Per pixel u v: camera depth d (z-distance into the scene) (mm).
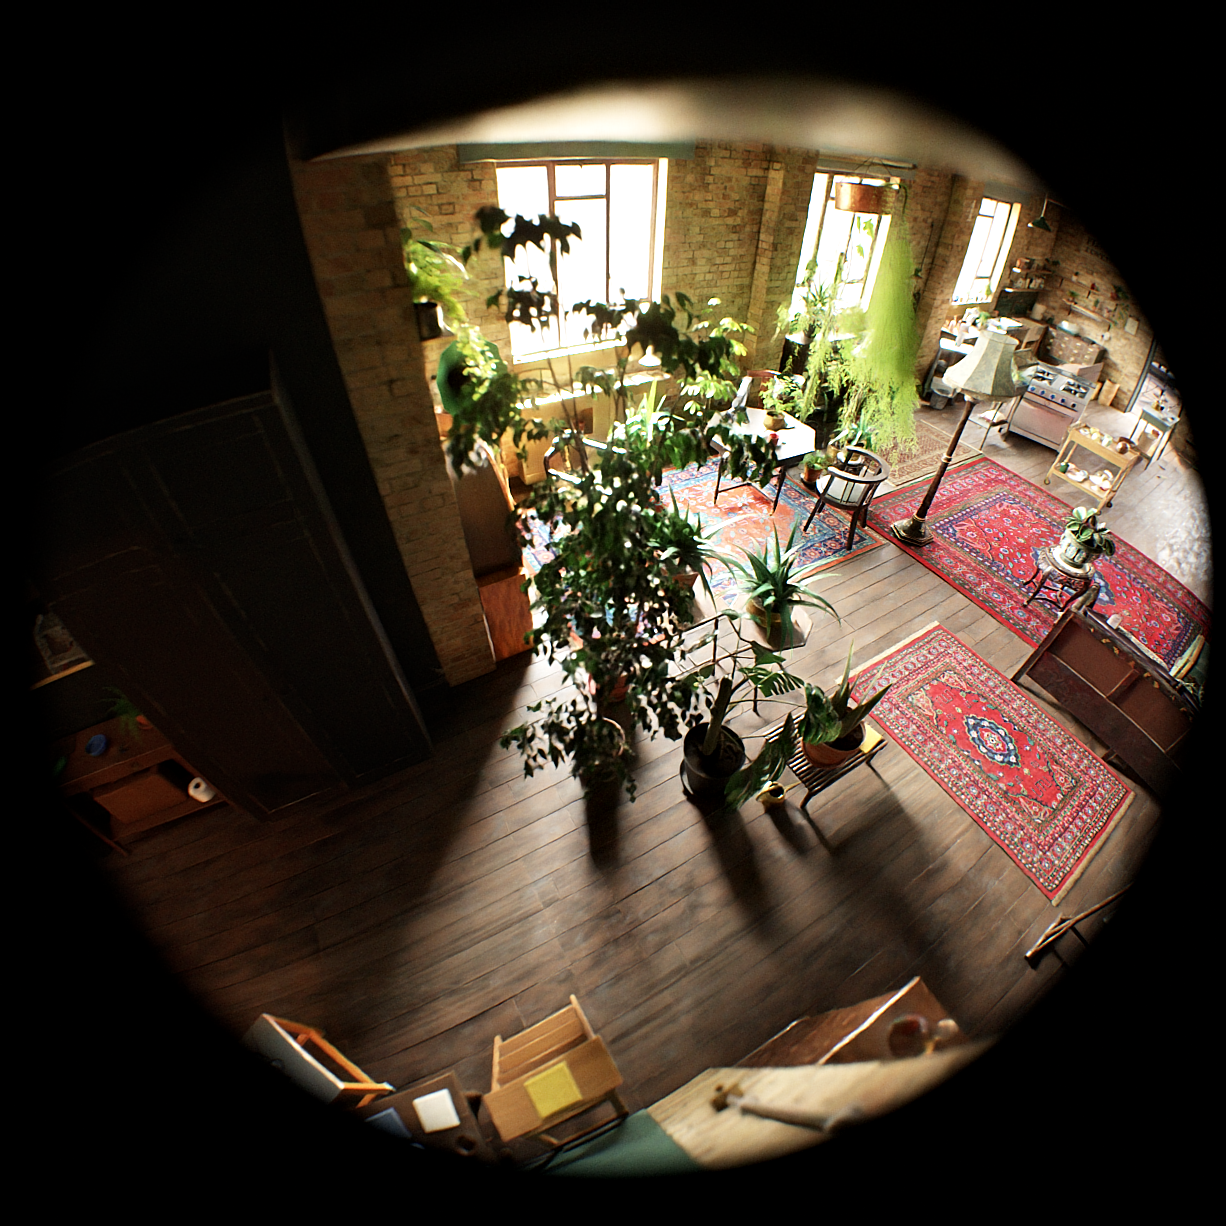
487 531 3060
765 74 93
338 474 2237
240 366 1643
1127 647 2793
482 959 2342
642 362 5228
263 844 2680
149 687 1864
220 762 2283
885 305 4125
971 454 6105
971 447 6245
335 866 2626
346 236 1695
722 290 5284
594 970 2324
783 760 2728
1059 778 2998
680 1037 2117
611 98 138
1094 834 2702
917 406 7114
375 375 2062
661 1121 1409
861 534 4831
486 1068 2002
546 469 4269
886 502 5241
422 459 2402
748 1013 2185
